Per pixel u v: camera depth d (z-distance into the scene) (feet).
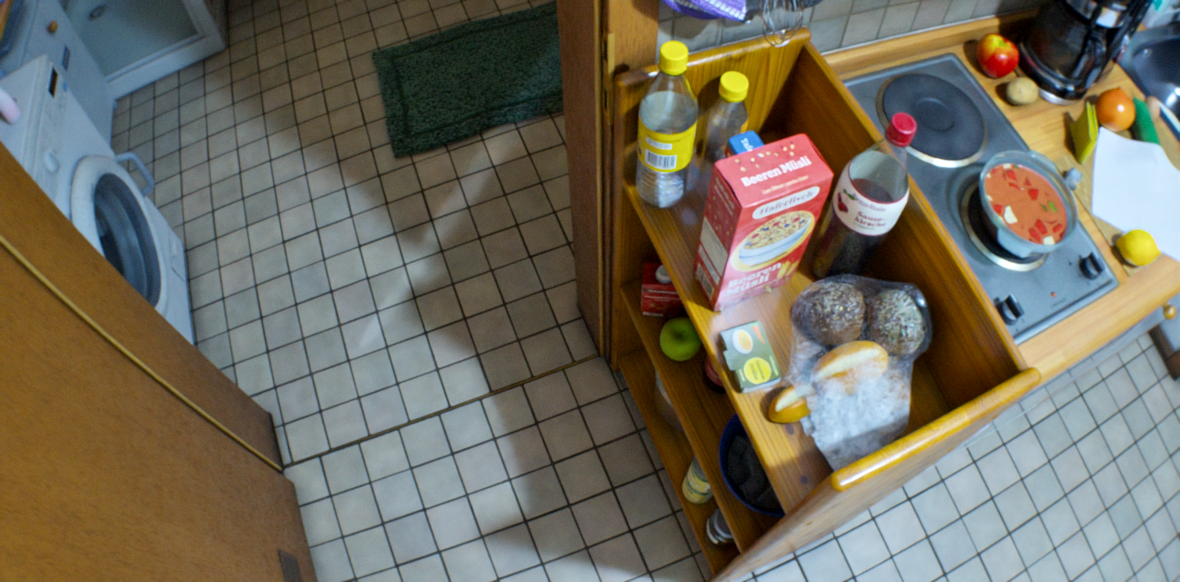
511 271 6.499
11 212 2.602
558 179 6.939
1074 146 3.638
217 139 7.271
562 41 3.670
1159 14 4.039
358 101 7.443
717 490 4.191
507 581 5.304
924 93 3.715
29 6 5.552
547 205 6.807
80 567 2.295
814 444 3.138
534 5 8.064
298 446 5.764
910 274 3.191
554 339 6.208
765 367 3.230
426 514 5.537
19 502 2.039
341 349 6.164
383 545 5.412
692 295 3.469
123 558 2.664
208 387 4.652
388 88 7.451
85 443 2.689
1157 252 3.089
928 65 3.859
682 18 3.138
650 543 5.441
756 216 2.778
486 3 8.098
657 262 4.701
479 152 7.094
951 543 5.356
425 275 6.485
